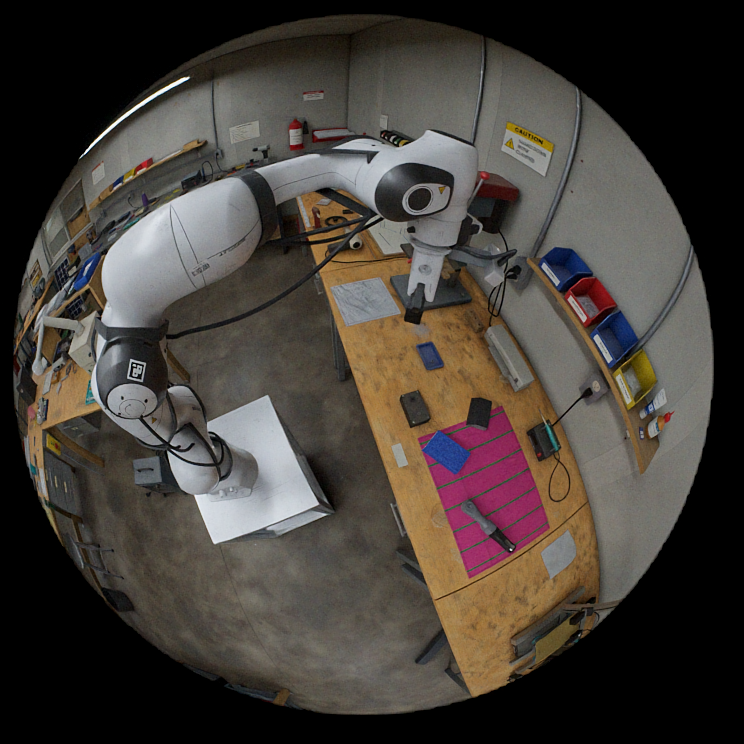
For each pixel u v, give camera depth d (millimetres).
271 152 2158
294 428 1755
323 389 1906
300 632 1030
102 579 704
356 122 1875
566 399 822
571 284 600
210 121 1524
